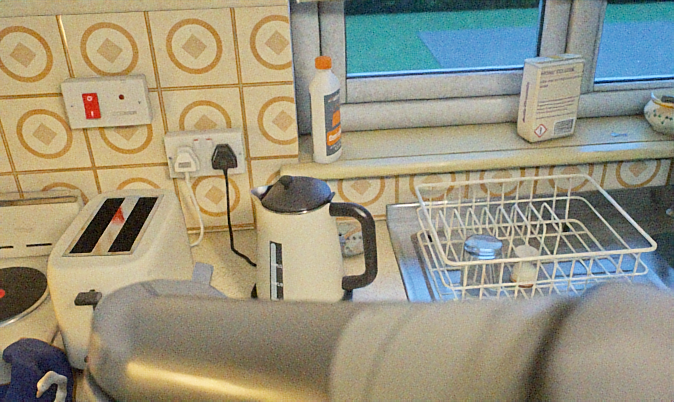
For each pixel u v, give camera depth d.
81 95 1.108
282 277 0.977
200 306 0.302
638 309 0.143
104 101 1.117
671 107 1.292
